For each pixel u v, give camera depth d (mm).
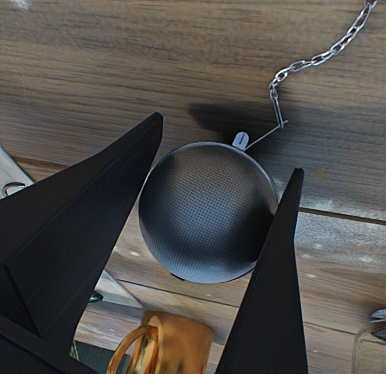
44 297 121
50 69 143
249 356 88
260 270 102
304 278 249
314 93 122
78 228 121
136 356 413
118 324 562
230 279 142
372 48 105
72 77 144
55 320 134
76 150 187
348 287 244
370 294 245
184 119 148
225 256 129
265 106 132
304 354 89
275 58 115
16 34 133
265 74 121
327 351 393
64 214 111
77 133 174
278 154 152
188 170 131
